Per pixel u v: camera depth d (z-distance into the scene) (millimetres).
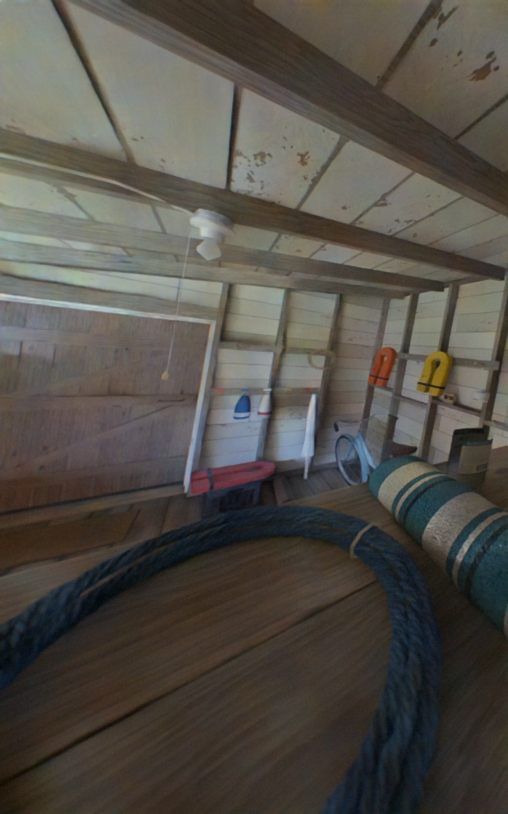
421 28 391
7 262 1508
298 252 1432
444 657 193
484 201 728
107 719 147
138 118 548
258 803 125
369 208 946
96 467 1932
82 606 185
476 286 2077
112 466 1981
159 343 2056
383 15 372
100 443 1943
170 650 182
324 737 148
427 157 568
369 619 215
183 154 657
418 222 1056
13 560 1401
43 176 612
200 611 209
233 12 349
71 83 472
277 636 197
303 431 2681
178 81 468
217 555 264
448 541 264
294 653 187
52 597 180
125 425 1997
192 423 2261
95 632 188
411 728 134
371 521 339
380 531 280
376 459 2868
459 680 180
